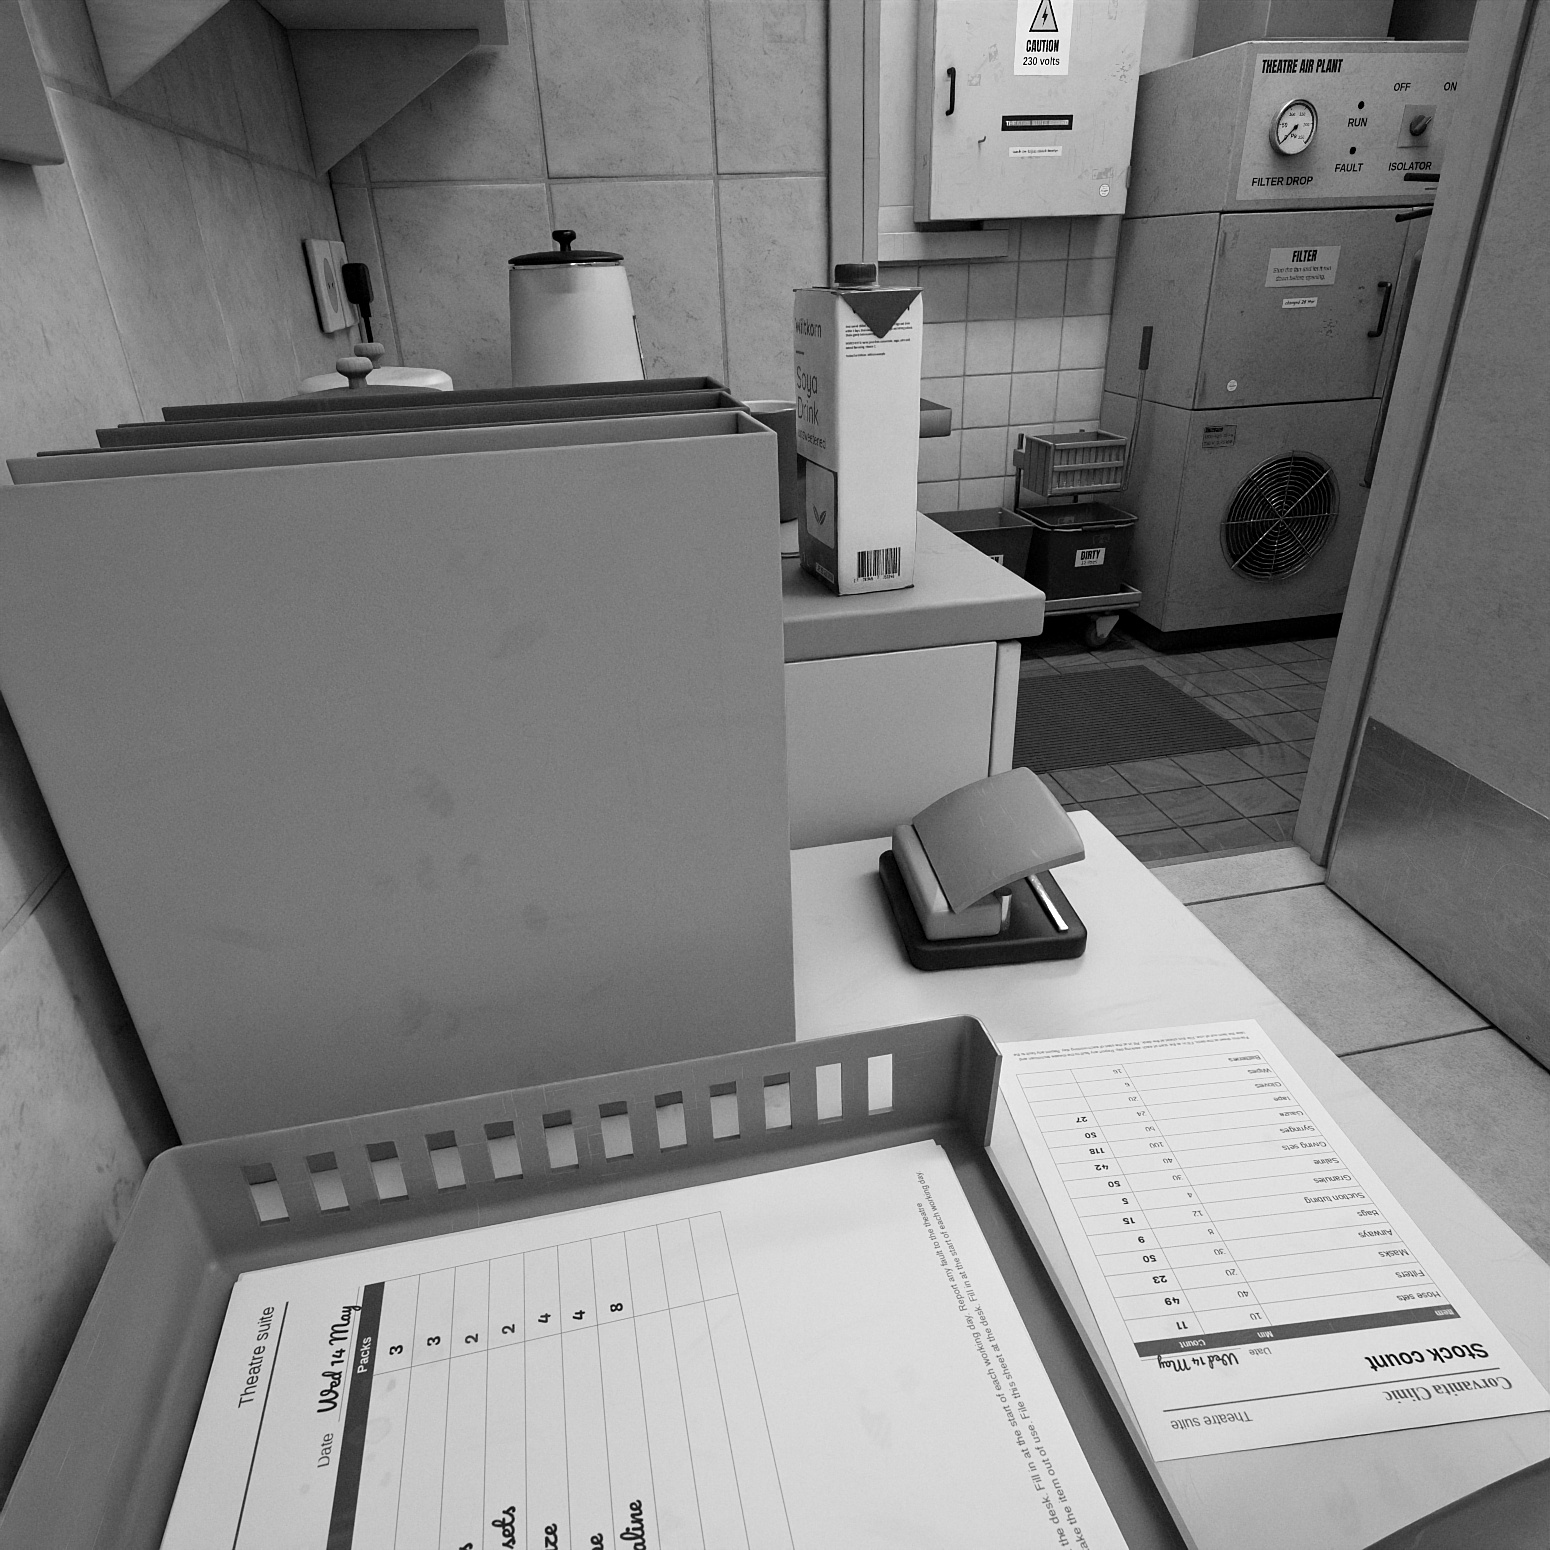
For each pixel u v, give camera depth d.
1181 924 0.630
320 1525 0.334
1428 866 1.703
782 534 0.880
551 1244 0.427
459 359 1.290
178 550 0.352
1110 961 0.600
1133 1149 0.475
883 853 0.686
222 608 0.363
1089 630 3.132
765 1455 0.349
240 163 0.815
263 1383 0.377
